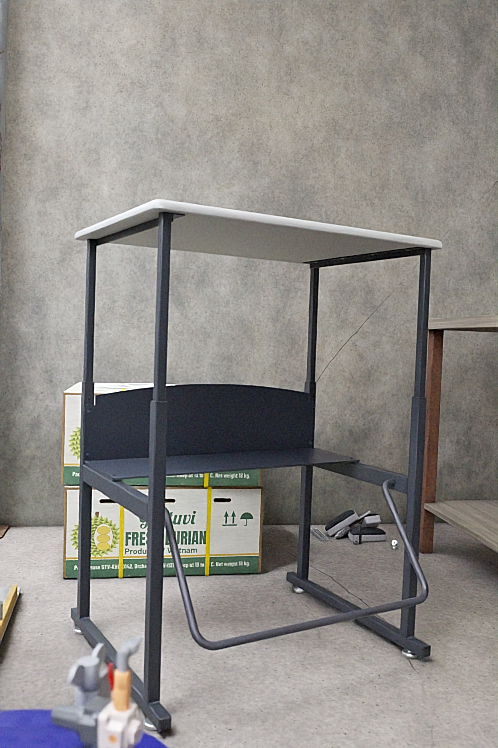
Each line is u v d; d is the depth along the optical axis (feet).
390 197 8.883
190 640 5.364
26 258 8.196
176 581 6.668
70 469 6.589
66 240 8.260
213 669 4.899
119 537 6.664
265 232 4.652
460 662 5.128
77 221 8.270
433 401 7.760
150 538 4.095
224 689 4.620
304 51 8.607
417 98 8.876
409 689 4.698
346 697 4.566
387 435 9.040
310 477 6.405
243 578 6.823
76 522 6.579
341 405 8.918
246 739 4.037
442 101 8.932
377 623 5.493
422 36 8.845
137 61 8.286
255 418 6.056
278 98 8.585
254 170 8.582
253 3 8.474
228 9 8.429
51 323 8.281
